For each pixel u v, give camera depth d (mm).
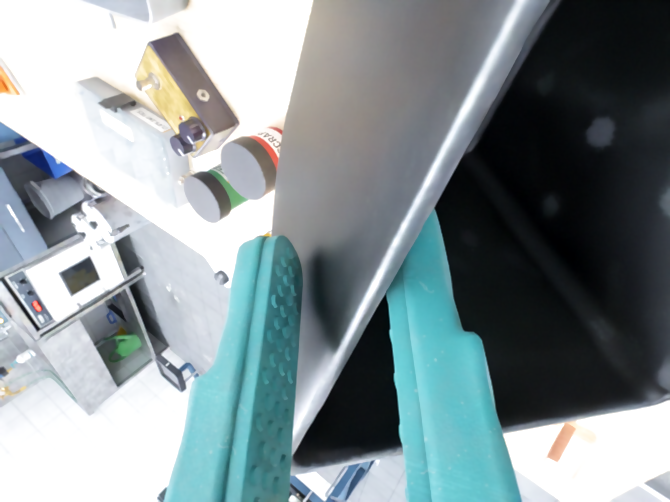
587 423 439
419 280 78
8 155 2422
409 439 62
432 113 60
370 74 82
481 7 52
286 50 414
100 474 3640
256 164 434
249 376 78
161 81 493
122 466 3693
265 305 88
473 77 53
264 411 77
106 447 3791
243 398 76
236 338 84
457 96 55
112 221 1429
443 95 58
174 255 3105
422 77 63
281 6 363
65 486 3570
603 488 476
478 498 55
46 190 2827
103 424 3928
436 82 60
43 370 3908
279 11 367
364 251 78
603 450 446
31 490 3551
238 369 79
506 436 502
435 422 62
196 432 75
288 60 419
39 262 2856
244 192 474
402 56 69
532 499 2053
